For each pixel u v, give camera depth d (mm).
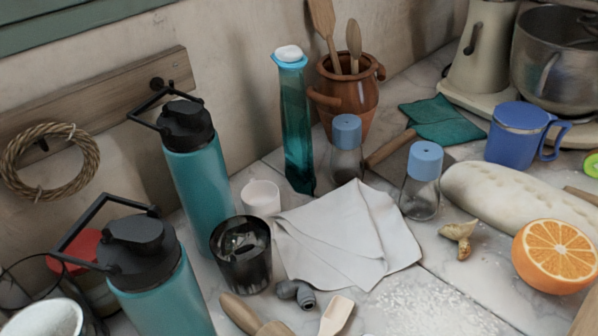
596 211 613
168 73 603
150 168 675
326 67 787
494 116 726
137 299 365
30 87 506
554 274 520
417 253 617
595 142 763
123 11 543
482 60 868
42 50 500
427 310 562
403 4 968
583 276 518
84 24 518
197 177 538
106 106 561
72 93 524
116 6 534
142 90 587
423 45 1108
